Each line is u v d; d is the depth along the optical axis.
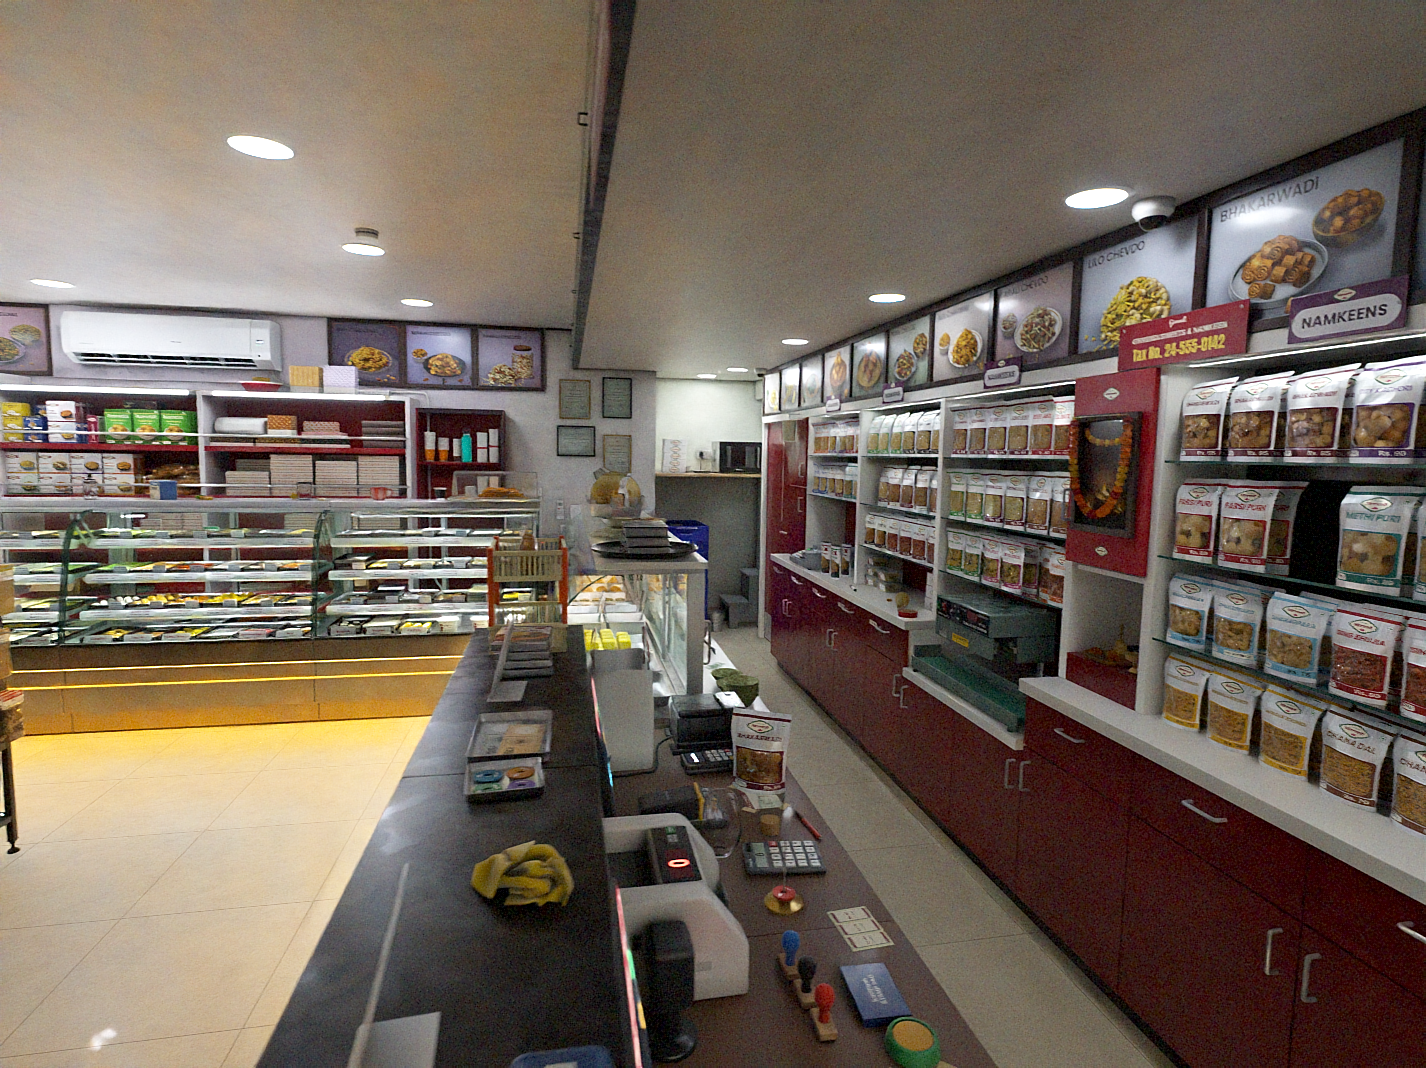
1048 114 1.533
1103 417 2.302
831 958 1.223
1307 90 1.417
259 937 2.446
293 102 2.235
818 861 1.482
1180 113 1.519
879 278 2.971
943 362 3.369
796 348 4.961
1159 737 2.021
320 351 5.913
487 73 2.044
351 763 3.806
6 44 1.936
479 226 3.446
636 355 5.455
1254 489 1.909
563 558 1.839
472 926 0.785
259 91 2.170
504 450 6.169
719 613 6.854
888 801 3.485
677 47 1.303
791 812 1.720
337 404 5.980
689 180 1.938
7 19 1.821
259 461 5.730
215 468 5.641
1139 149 1.698
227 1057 1.964
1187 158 1.744
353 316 5.864
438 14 1.770
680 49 1.310
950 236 2.391
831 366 4.786
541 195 3.013
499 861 0.852
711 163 1.822
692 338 4.603
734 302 3.489
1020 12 1.185
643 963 1.093
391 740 4.114
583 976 0.713
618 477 6.481
